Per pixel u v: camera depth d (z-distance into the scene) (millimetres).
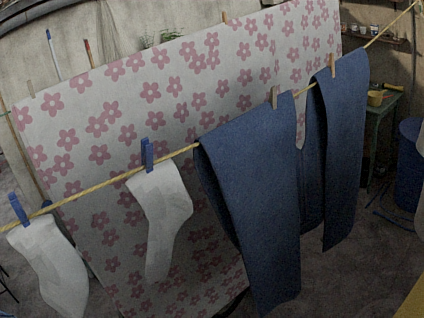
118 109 822
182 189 491
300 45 1202
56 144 742
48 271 386
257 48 1064
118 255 977
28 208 3330
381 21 2366
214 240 1225
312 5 1185
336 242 983
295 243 770
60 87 705
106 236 926
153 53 835
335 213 903
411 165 2204
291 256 777
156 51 839
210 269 1299
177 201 505
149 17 2427
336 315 1826
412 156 2163
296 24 1153
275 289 814
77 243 859
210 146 519
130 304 1063
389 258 2096
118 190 904
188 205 512
